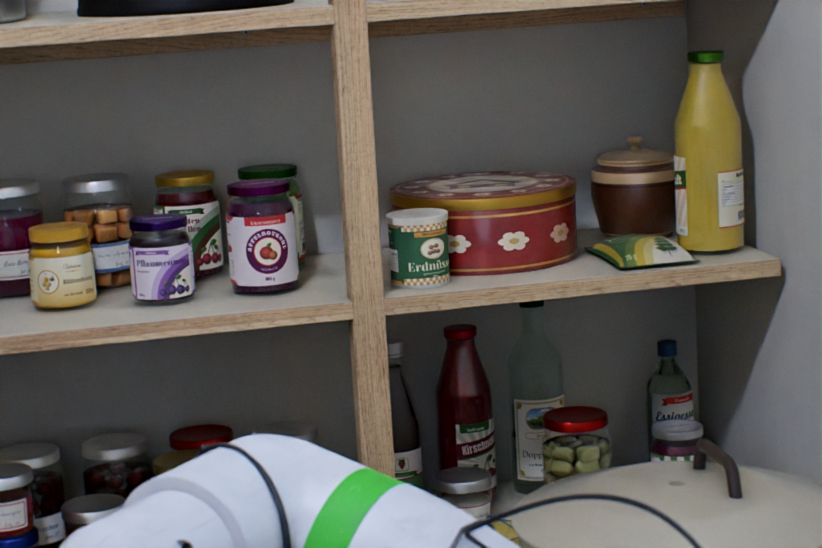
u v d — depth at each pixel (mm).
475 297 2271
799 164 2286
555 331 2660
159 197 2421
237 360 2573
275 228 2288
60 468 2548
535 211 2351
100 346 2531
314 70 2528
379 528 1381
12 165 2468
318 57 2527
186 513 1341
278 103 2526
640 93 2627
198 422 2576
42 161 2475
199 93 2502
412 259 2288
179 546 1315
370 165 2217
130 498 1397
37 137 2468
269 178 2418
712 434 2678
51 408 2531
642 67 2622
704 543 1876
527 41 2582
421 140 2575
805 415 2341
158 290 2268
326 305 2235
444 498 2471
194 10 2187
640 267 2342
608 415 2698
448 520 1390
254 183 2314
